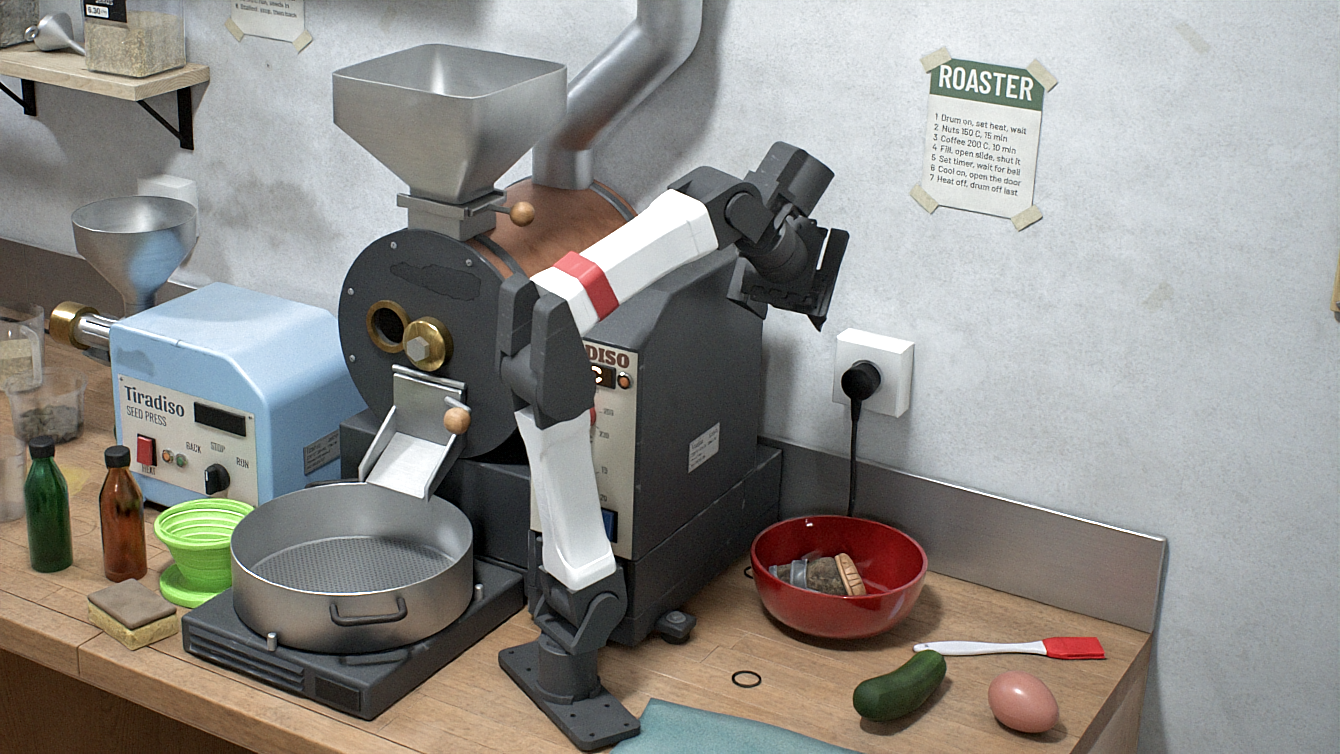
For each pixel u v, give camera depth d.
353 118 2.037
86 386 2.763
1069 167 2.068
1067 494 2.183
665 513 2.086
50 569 2.248
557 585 1.965
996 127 2.097
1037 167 2.088
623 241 1.850
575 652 1.938
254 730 1.970
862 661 2.094
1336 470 2.011
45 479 2.471
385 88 2.003
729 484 2.218
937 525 2.269
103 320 2.474
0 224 3.024
